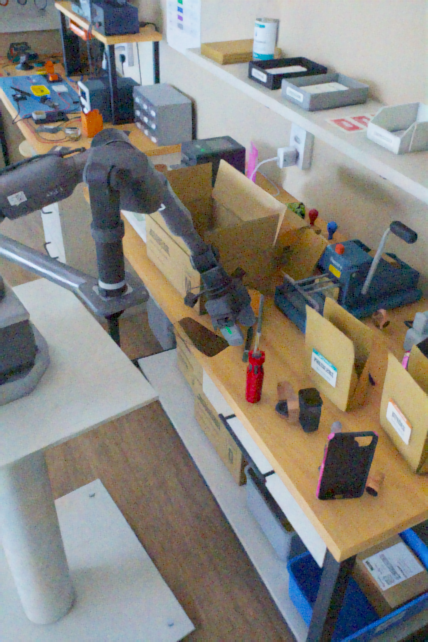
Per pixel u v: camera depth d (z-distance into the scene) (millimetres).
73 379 1167
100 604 1703
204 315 1385
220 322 1243
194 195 1558
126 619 1672
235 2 1945
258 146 2035
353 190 1630
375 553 1612
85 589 1737
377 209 1560
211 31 2139
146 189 595
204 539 1896
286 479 1031
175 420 2098
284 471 1034
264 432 1104
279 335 1336
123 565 1801
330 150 1680
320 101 1375
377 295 1405
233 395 1178
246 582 1787
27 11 3323
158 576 1777
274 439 1091
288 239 1535
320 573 1649
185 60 2392
